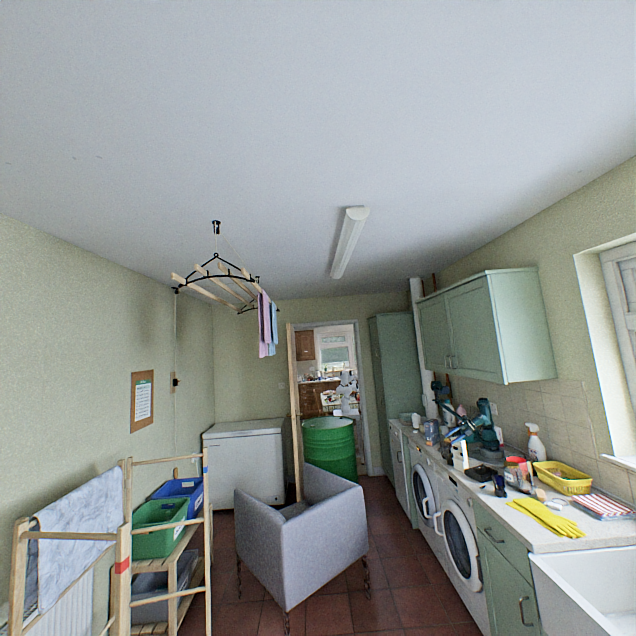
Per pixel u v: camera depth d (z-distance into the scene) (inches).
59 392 61.67
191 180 46.90
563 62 31.04
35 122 33.62
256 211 58.87
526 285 70.77
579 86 34.28
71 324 66.05
